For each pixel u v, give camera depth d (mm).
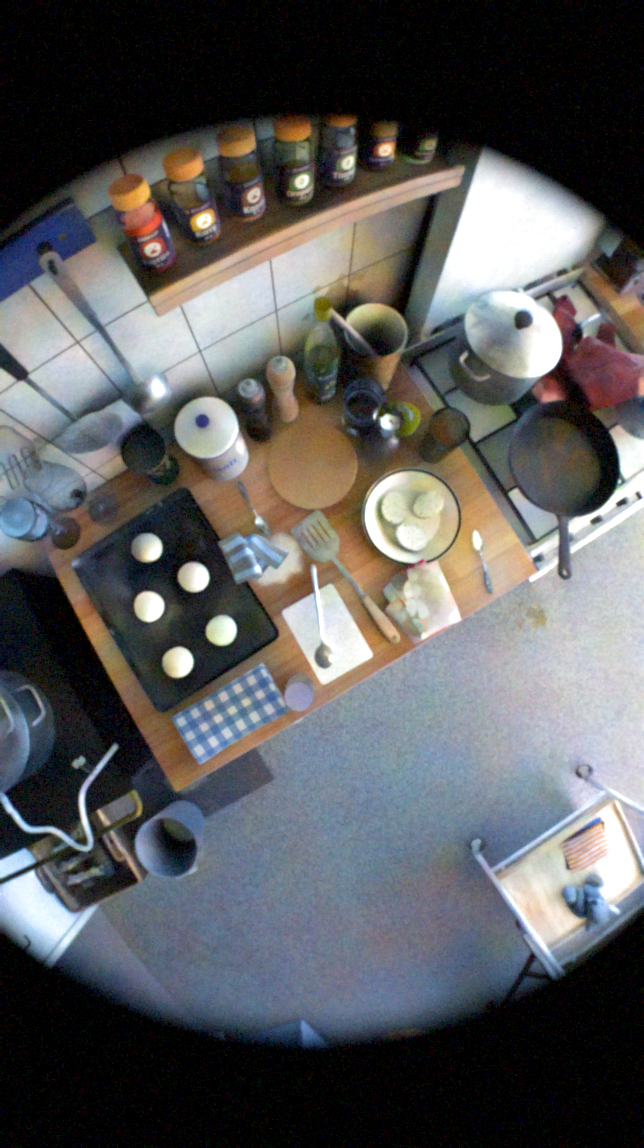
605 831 1364
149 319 543
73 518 859
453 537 838
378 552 833
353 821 1608
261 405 739
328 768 1626
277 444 861
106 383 609
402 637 838
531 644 1663
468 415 912
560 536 792
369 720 1641
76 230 352
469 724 1638
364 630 840
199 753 801
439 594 822
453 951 1557
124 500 862
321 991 1543
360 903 1579
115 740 923
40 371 513
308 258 591
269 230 412
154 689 829
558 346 736
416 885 1585
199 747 802
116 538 853
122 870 1561
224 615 825
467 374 806
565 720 1638
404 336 735
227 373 760
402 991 1541
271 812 1612
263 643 834
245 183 360
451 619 814
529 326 699
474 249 666
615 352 804
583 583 1683
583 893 1309
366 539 855
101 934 1562
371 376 785
